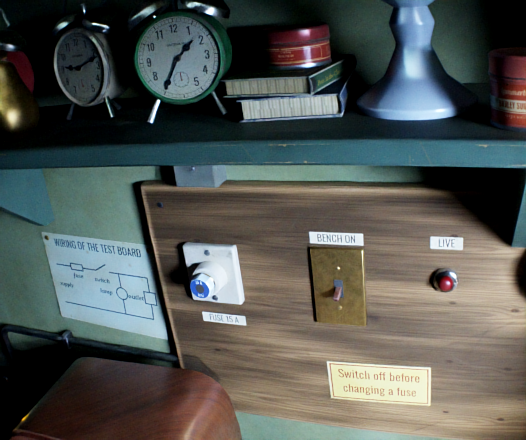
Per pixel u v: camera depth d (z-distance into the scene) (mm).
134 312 948
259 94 544
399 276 728
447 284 688
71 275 973
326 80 549
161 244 844
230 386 915
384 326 766
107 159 543
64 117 722
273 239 773
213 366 909
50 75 822
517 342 704
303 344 827
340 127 490
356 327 782
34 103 629
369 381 812
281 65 565
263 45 575
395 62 512
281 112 540
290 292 798
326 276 760
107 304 966
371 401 827
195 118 595
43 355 1106
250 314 838
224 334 872
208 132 530
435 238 689
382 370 796
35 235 970
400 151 440
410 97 492
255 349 863
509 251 661
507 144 407
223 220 789
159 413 743
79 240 932
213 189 774
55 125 679
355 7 633
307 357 834
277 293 806
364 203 705
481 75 613
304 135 479
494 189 641
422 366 771
